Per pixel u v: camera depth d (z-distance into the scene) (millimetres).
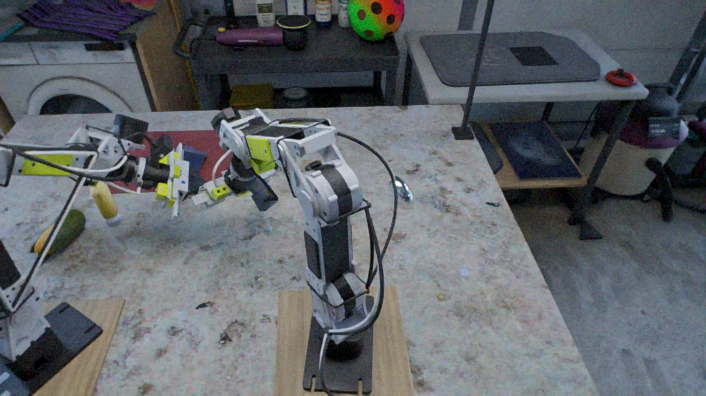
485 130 2362
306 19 1705
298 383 845
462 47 1955
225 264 1063
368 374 849
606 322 1813
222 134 864
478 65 1301
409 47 1990
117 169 909
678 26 2500
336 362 865
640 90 1712
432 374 869
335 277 794
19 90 1912
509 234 1144
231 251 1093
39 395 823
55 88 1868
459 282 1031
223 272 1045
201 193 965
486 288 1020
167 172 969
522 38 2031
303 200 661
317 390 832
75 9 1868
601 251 2091
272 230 1145
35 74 1870
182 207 1204
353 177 656
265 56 1710
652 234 2175
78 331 908
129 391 839
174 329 935
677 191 2410
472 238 1132
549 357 898
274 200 929
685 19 2476
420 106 1597
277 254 1087
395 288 1007
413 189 1268
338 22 1929
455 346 913
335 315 781
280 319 945
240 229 1147
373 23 1690
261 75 2526
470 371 875
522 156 2176
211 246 1104
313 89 2204
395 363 876
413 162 1359
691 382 1633
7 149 691
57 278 1028
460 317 963
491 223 1172
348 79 2578
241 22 1952
